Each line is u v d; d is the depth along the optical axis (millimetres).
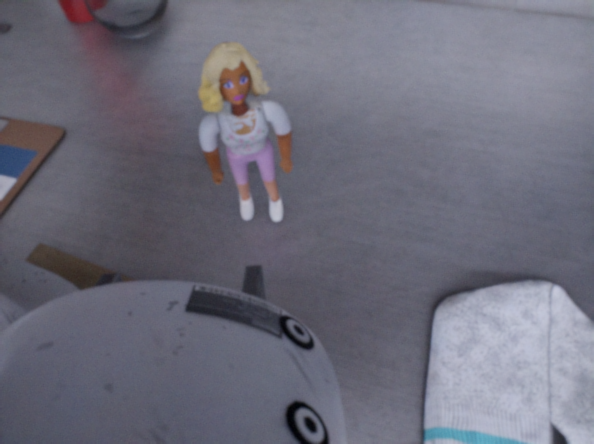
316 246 316
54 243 337
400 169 348
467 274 294
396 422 248
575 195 321
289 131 277
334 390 81
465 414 238
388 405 253
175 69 443
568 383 243
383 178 344
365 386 260
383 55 428
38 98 437
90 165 379
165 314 74
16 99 440
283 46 449
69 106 426
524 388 237
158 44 470
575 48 412
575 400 236
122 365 63
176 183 359
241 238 325
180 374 63
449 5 465
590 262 291
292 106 398
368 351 272
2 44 500
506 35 430
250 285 109
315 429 65
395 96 394
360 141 368
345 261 307
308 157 363
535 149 348
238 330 75
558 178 331
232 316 77
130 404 57
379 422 249
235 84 237
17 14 535
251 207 333
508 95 384
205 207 343
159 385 61
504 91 387
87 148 391
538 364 239
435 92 393
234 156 283
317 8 482
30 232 345
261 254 316
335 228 323
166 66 447
